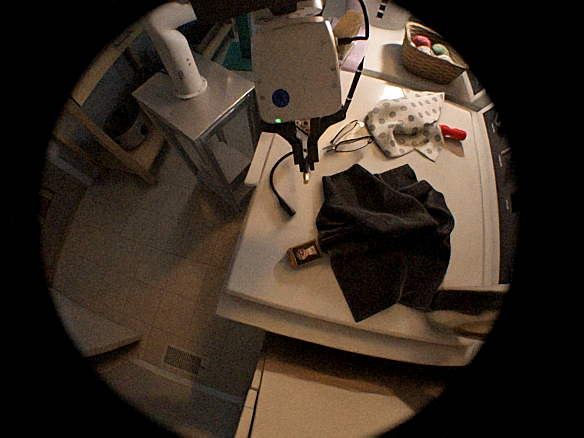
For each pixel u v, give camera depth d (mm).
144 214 1400
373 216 371
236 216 1391
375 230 356
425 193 392
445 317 298
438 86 547
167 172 1493
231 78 731
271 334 617
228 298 387
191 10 465
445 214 375
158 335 1175
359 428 221
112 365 939
